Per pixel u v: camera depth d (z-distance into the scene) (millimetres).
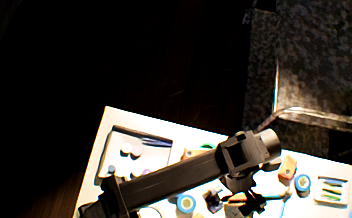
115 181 515
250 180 650
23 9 2159
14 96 1927
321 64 1318
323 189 975
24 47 2053
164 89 2025
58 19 2148
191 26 2204
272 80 1839
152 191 514
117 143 978
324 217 946
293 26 1374
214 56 2136
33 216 1686
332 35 1379
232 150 537
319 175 985
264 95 1801
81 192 920
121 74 2038
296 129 1745
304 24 1384
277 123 1749
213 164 527
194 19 2227
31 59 2026
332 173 1000
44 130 1870
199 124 1964
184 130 1014
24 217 1678
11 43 2056
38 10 2164
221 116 1993
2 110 1887
